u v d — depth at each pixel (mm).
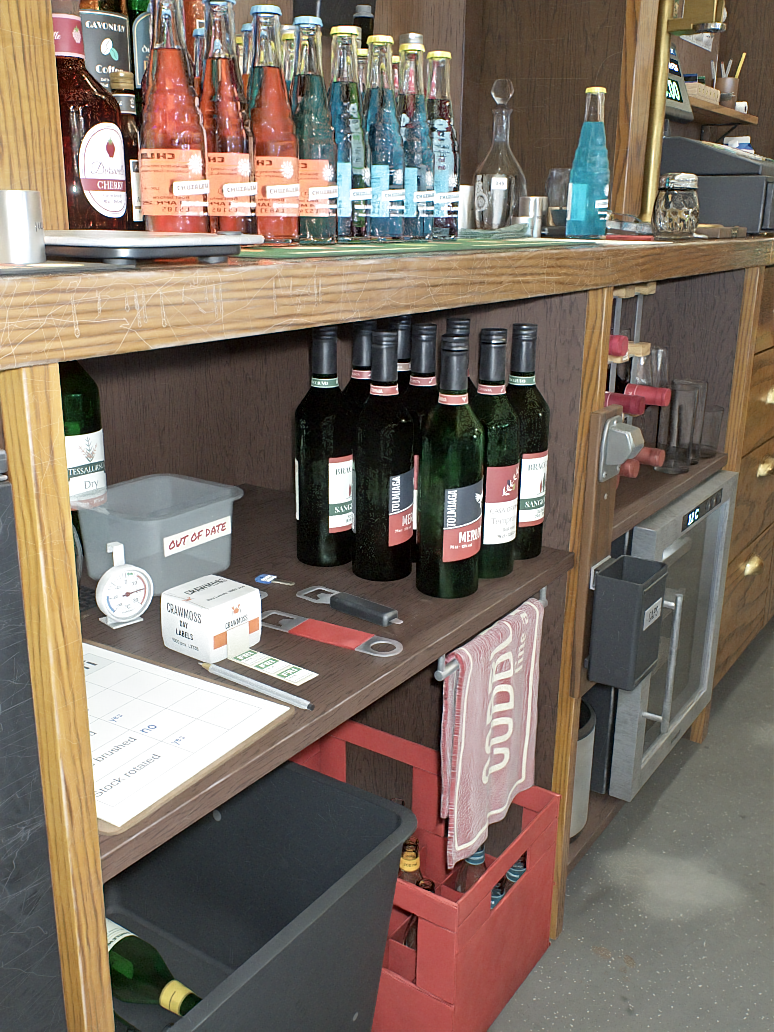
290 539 1354
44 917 638
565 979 1418
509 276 964
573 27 1837
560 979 1418
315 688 932
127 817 724
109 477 1425
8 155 795
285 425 1557
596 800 1694
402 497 1177
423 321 1368
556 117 1896
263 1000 918
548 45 1872
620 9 1782
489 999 1313
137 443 1457
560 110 1888
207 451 1583
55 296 537
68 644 608
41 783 616
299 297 707
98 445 1259
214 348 1555
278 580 1198
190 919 1331
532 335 1220
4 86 781
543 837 1374
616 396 1553
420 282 834
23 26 786
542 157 1931
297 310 708
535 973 1429
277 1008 945
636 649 1264
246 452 1618
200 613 966
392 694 1564
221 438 1605
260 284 671
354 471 1182
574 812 1549
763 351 1917
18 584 575
